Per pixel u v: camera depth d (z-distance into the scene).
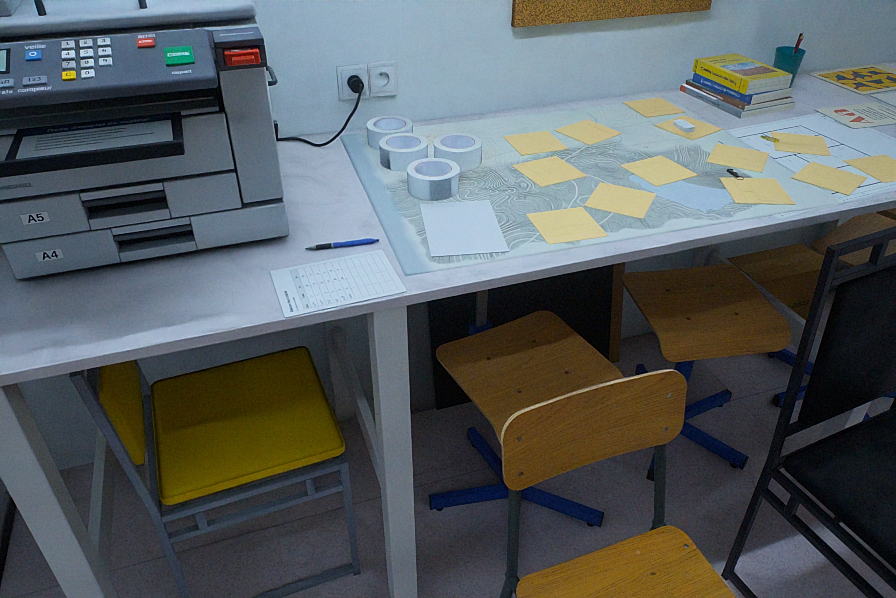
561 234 1.349
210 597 1.757
